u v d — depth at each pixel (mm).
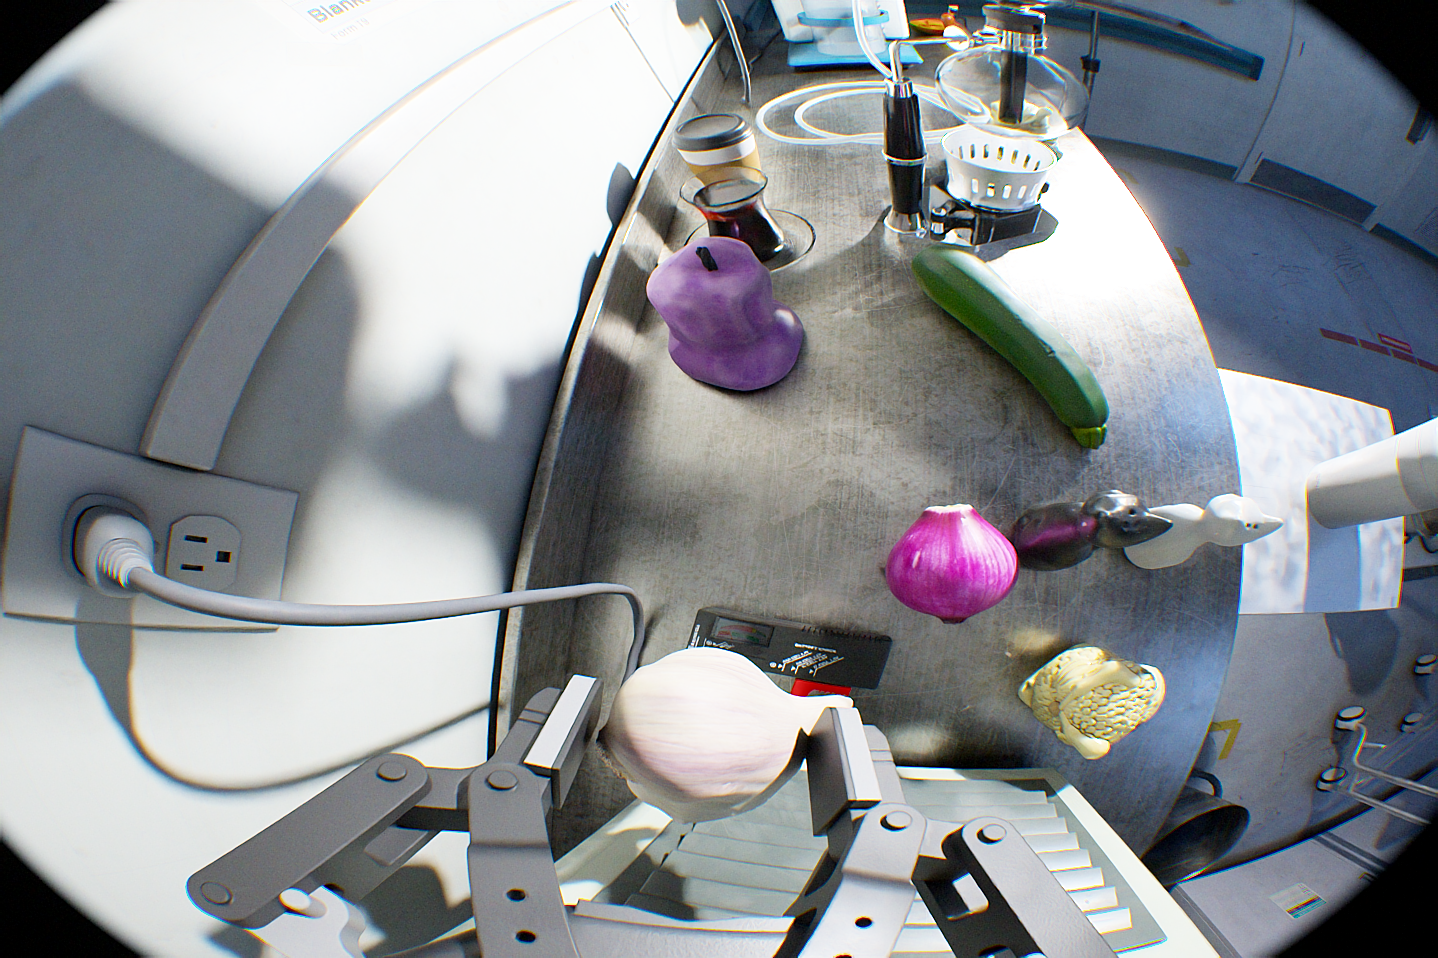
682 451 346
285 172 118
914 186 286
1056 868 88
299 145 116
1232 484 233
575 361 320
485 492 272
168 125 58
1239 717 663
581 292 341
